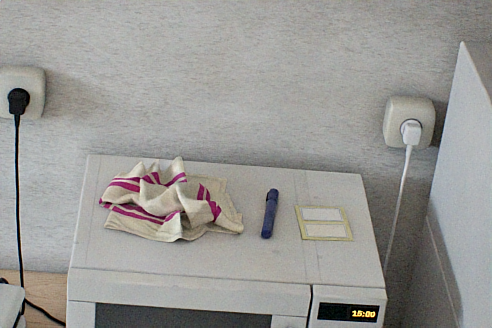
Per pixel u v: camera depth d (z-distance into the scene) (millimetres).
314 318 1862
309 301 1846
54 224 2267
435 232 2132
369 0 2062
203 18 2071
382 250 2316
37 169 2208
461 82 2025
